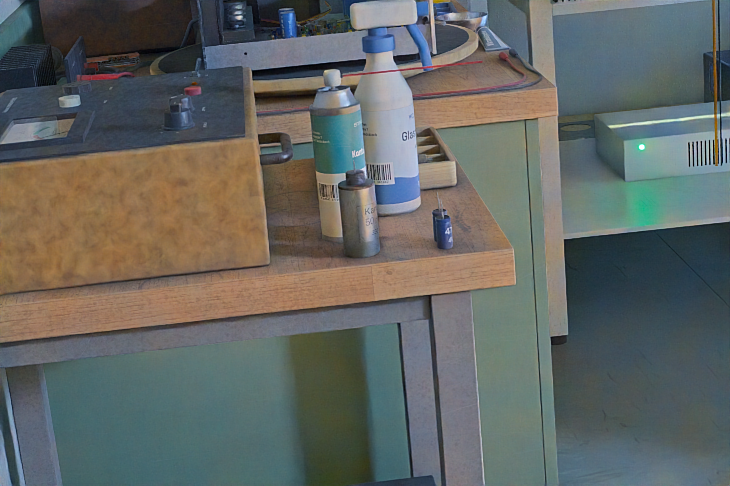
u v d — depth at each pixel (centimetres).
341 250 144.0
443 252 140.4
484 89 187.8
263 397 195.4
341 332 193.8
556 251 311.4
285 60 188.9
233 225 139.6
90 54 237.6
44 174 136.7
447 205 156.1
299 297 139.3
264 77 190.0
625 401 286.1
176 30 237.7
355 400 196.7
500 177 189.6
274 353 193.8
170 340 140.8
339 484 200.1
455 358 143.4
